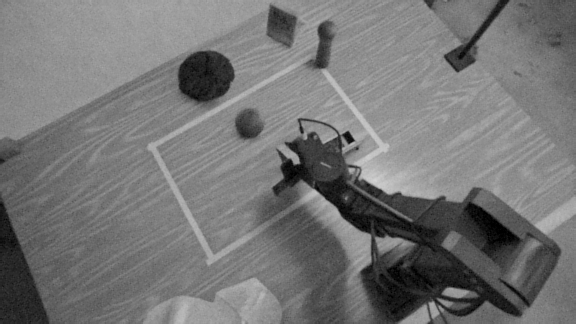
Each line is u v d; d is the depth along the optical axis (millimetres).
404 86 948
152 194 868
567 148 1850
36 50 736
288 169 732
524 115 919
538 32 2062
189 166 888
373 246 558
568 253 1693
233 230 840
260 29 1007
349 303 789
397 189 865
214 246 829
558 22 2080
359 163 885
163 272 813
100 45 813
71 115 934
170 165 890
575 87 1954
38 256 827
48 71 794
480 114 921
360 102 935
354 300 791
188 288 803
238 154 896
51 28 715
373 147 898
